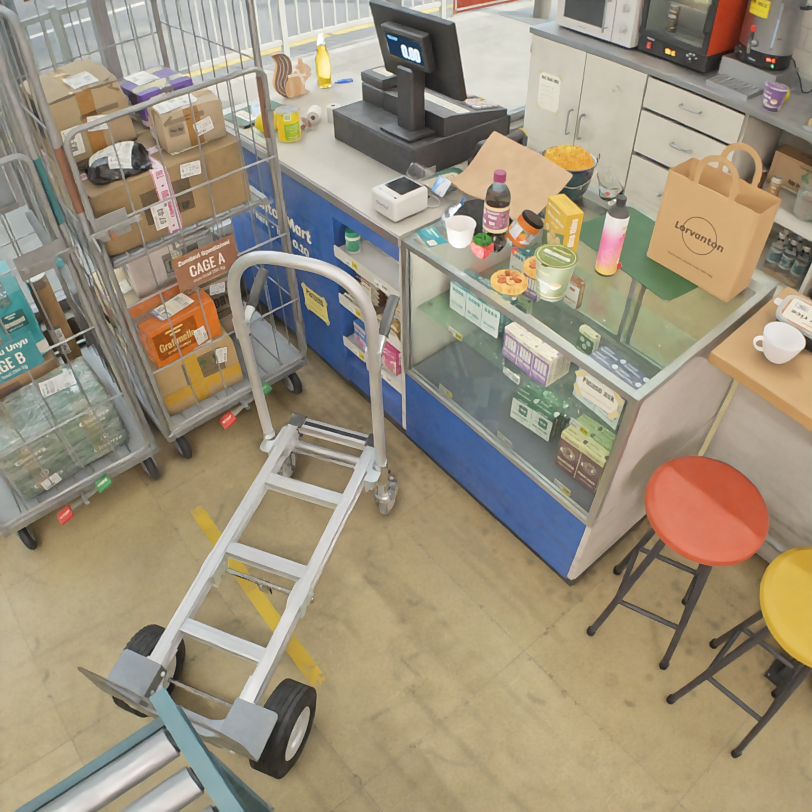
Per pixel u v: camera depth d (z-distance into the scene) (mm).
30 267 1488
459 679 1813
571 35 2955
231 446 2405
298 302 2204
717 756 1622
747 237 1370
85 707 1751
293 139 2101
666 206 1506
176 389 2186
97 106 1681
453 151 1923
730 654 1485
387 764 1657
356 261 1982
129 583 2028
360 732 1716
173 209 1777
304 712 1646
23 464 1907
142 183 1672
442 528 2155
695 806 1537
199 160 1737
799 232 2521
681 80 2577
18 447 1776
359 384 2425
